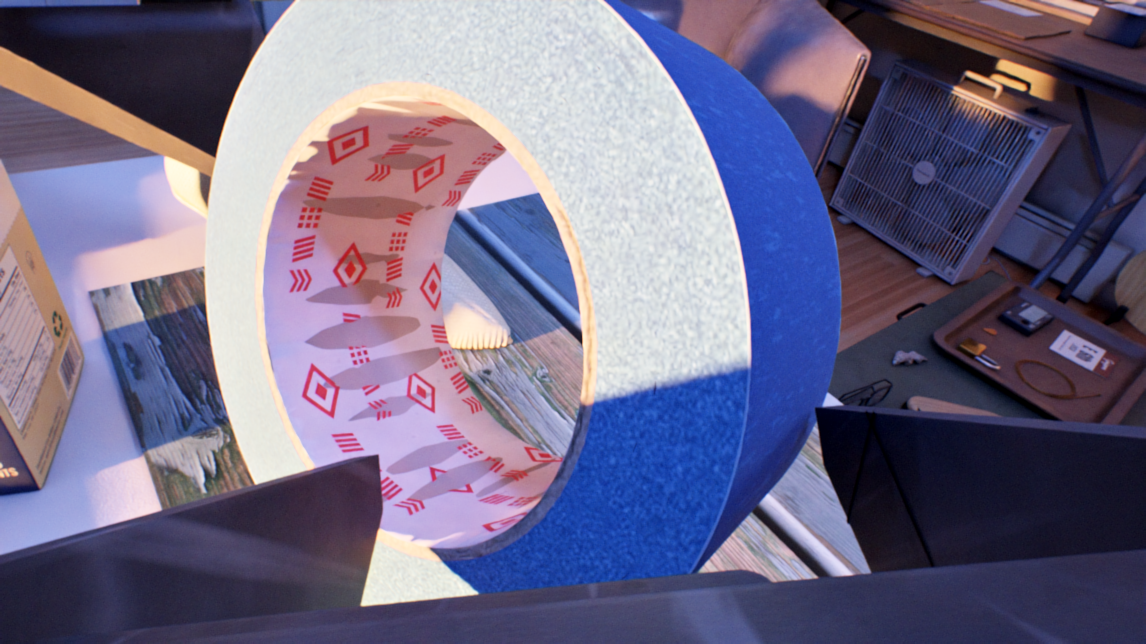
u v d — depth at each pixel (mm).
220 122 185
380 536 123
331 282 147
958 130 2036
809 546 389
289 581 83
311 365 142
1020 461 59
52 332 375
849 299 1988
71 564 51
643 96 84
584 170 89
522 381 460
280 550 82
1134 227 2049
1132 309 1826
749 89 118
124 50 184
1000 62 2201
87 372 416
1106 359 1297
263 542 78
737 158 88
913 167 2140
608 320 90
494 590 109
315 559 91
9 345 326
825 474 434
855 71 1408
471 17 97
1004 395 1173
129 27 188
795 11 1648
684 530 89
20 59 173
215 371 427
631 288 88
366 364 154
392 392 156
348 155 129
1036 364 1255
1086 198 2122
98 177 585
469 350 477
